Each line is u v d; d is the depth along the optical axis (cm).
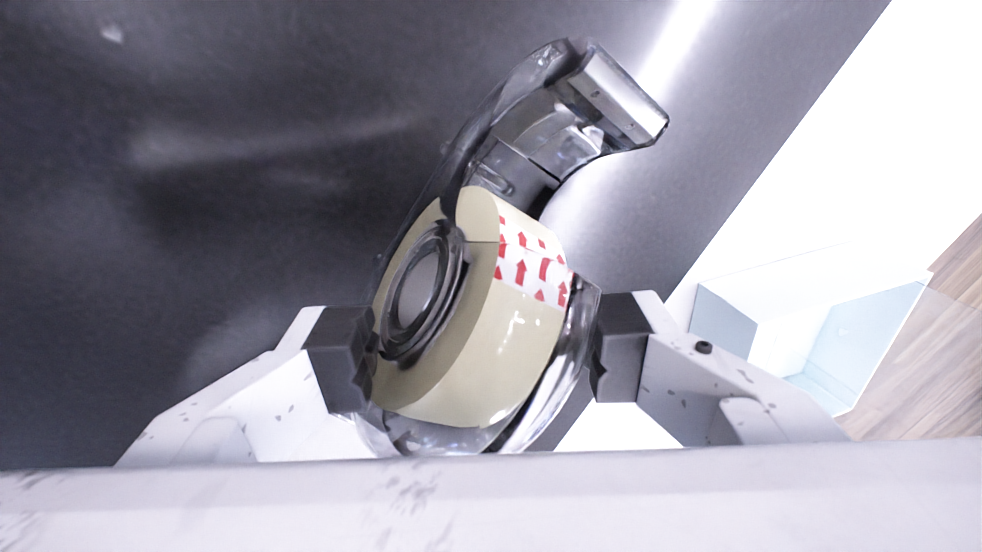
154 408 13.7
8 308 11.0
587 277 16.2
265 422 7.4
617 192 14.6
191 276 11.9
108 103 9.5
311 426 8.4
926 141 18.1
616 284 16.8
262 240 12.0
